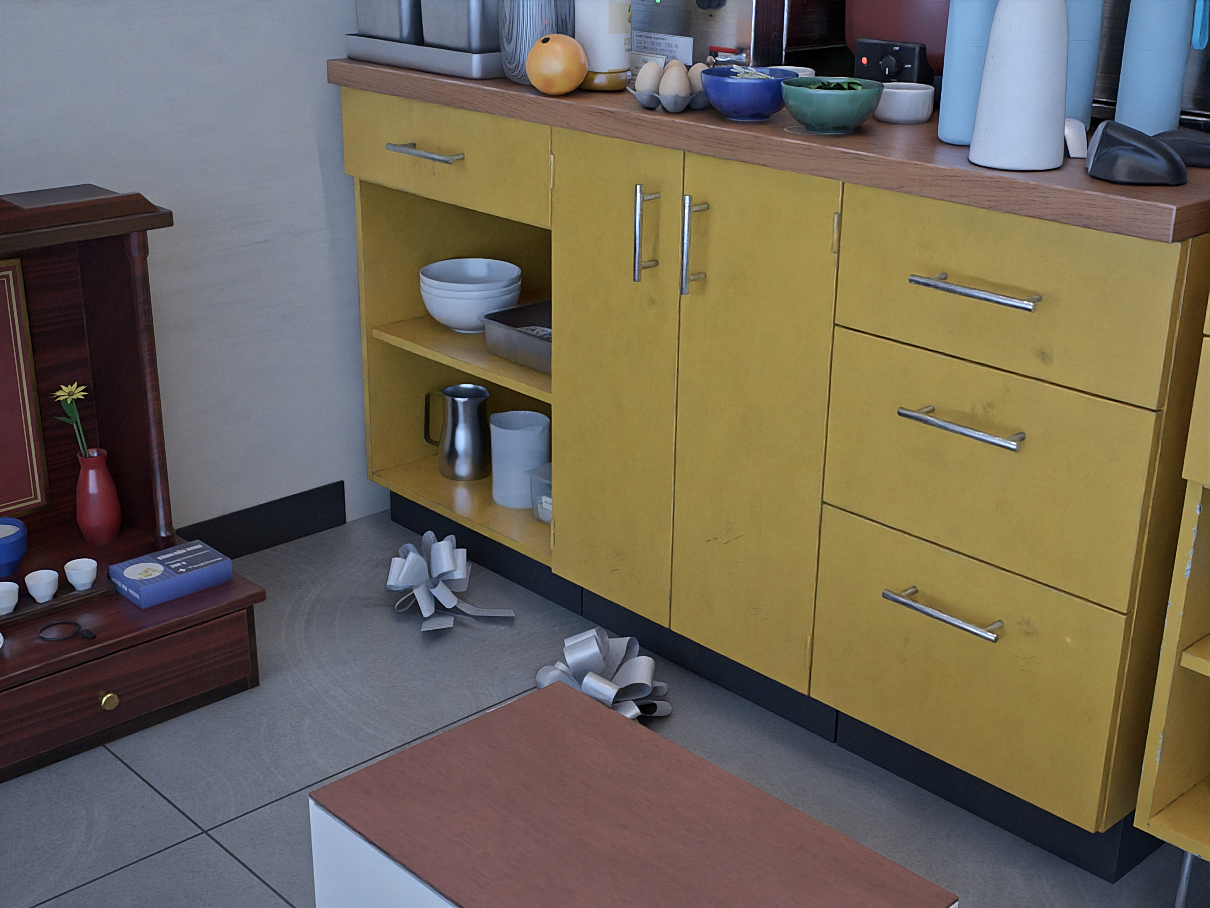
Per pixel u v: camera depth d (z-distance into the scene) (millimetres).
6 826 2058
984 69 1770
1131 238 1665
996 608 1914
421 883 1430
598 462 2407
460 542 2862
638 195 2141
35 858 1993
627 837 1493
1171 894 1954
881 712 2096
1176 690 1764
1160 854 2032
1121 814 1927
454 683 2429
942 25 2102
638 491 2354
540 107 2272
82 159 2448
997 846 2044
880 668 2079
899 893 1417
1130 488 1738
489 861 1454
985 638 1882
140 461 2478
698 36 2328
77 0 2375
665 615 2377
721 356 2157
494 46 2440
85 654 2163
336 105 2741
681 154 2121
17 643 2175
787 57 2315
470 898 1402
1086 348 1737
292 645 2538
